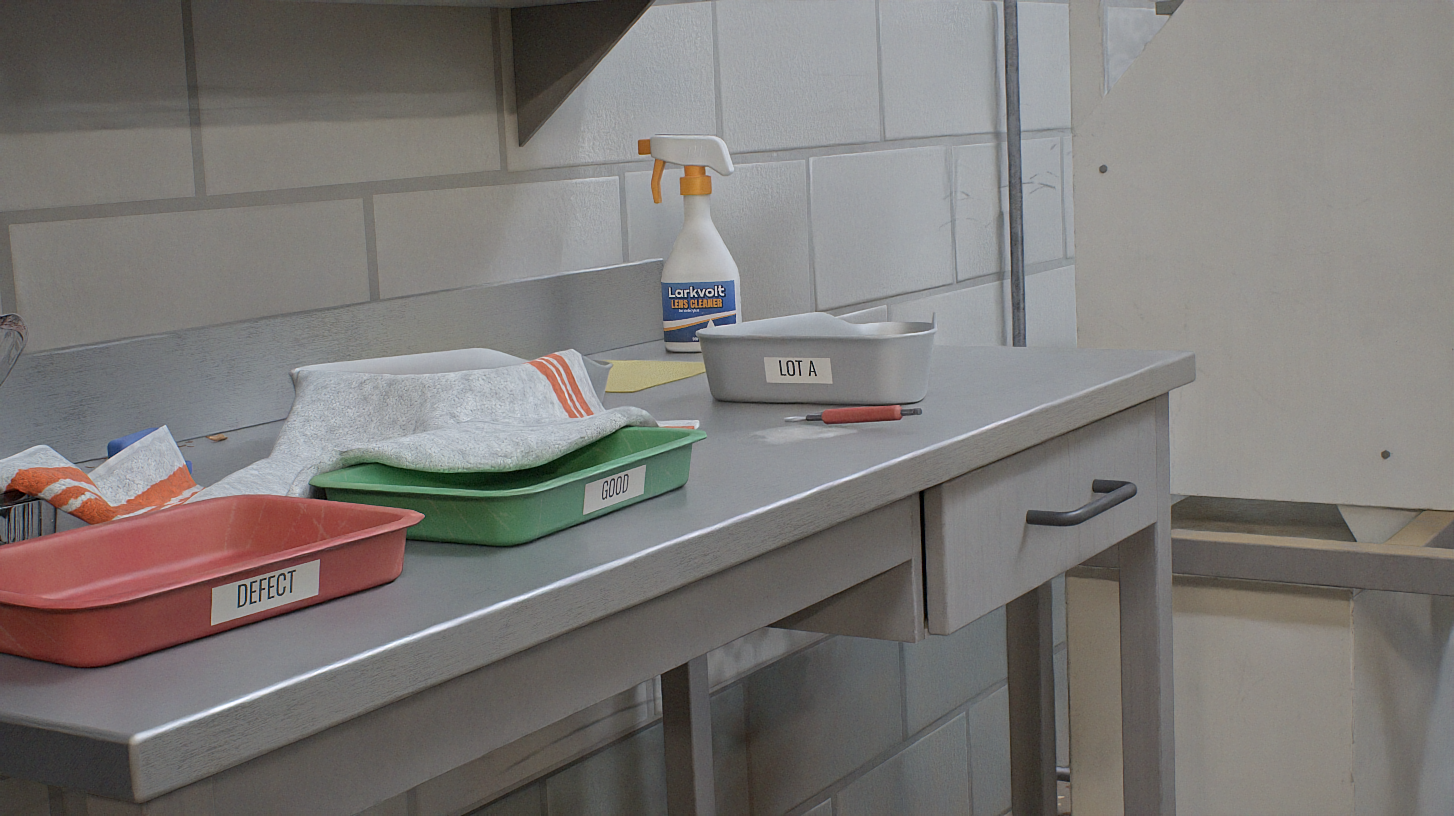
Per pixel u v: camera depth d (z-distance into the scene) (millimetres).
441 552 1165
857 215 2670
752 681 2485
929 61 2833
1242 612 2146
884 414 1526
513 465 1321
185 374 1644
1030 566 1631
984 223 3004
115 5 1615
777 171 2495
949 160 2901
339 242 1842
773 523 1261
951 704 2967
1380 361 2197
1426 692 2365
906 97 2778
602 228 2188
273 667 930
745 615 1294
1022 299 3057
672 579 1167
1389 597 2204
